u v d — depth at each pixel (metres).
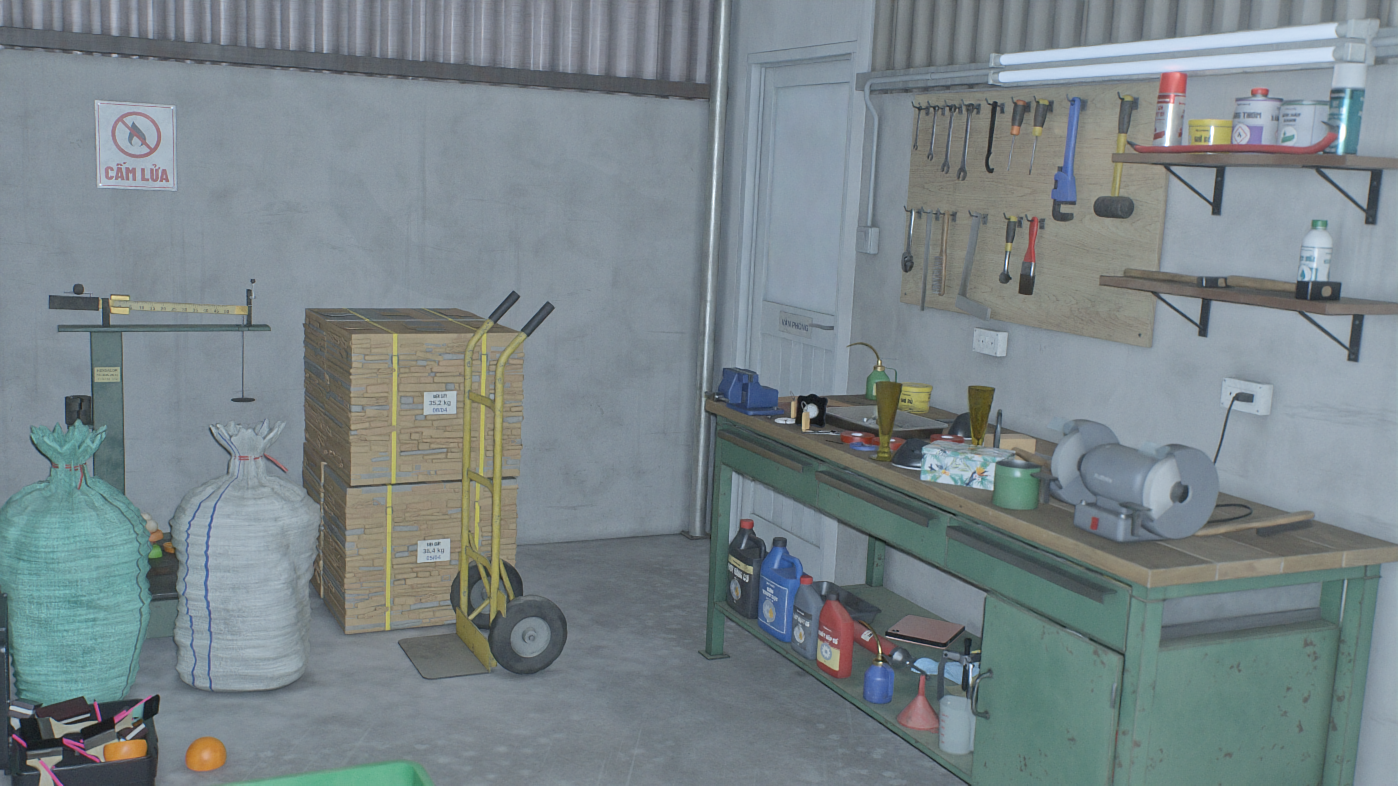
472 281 5.516
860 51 4.871
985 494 3.272
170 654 4.358
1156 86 3.571
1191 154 3.173
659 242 5.828
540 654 4.318
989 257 4.213
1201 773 2.945
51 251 4.864
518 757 3.719
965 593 4.401
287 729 3.832
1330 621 3.062
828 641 3.898
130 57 4.891
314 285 5.260
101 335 4.777
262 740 3.753
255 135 5.082
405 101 5.289
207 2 4.966
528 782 3.572
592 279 5.729
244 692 4.079
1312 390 3.183
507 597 4.721
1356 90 2.910
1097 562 2.818
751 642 4.720
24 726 3.476
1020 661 3.074
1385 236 3.003
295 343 5.266
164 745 3.696
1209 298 3.135
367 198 5.289
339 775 2.443
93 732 3.487
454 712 4.002
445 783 3.545
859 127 4.889
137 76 4.886
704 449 5.974
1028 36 4.057
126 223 4.950
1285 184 3.237
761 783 3.631
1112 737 2.822
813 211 5.349
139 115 4.907
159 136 4.945
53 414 4.954
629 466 5.943
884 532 3.581
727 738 3.909
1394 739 3.017
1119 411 3.751
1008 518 3.074
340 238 5.271
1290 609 3.001
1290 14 3.232
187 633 4.005
